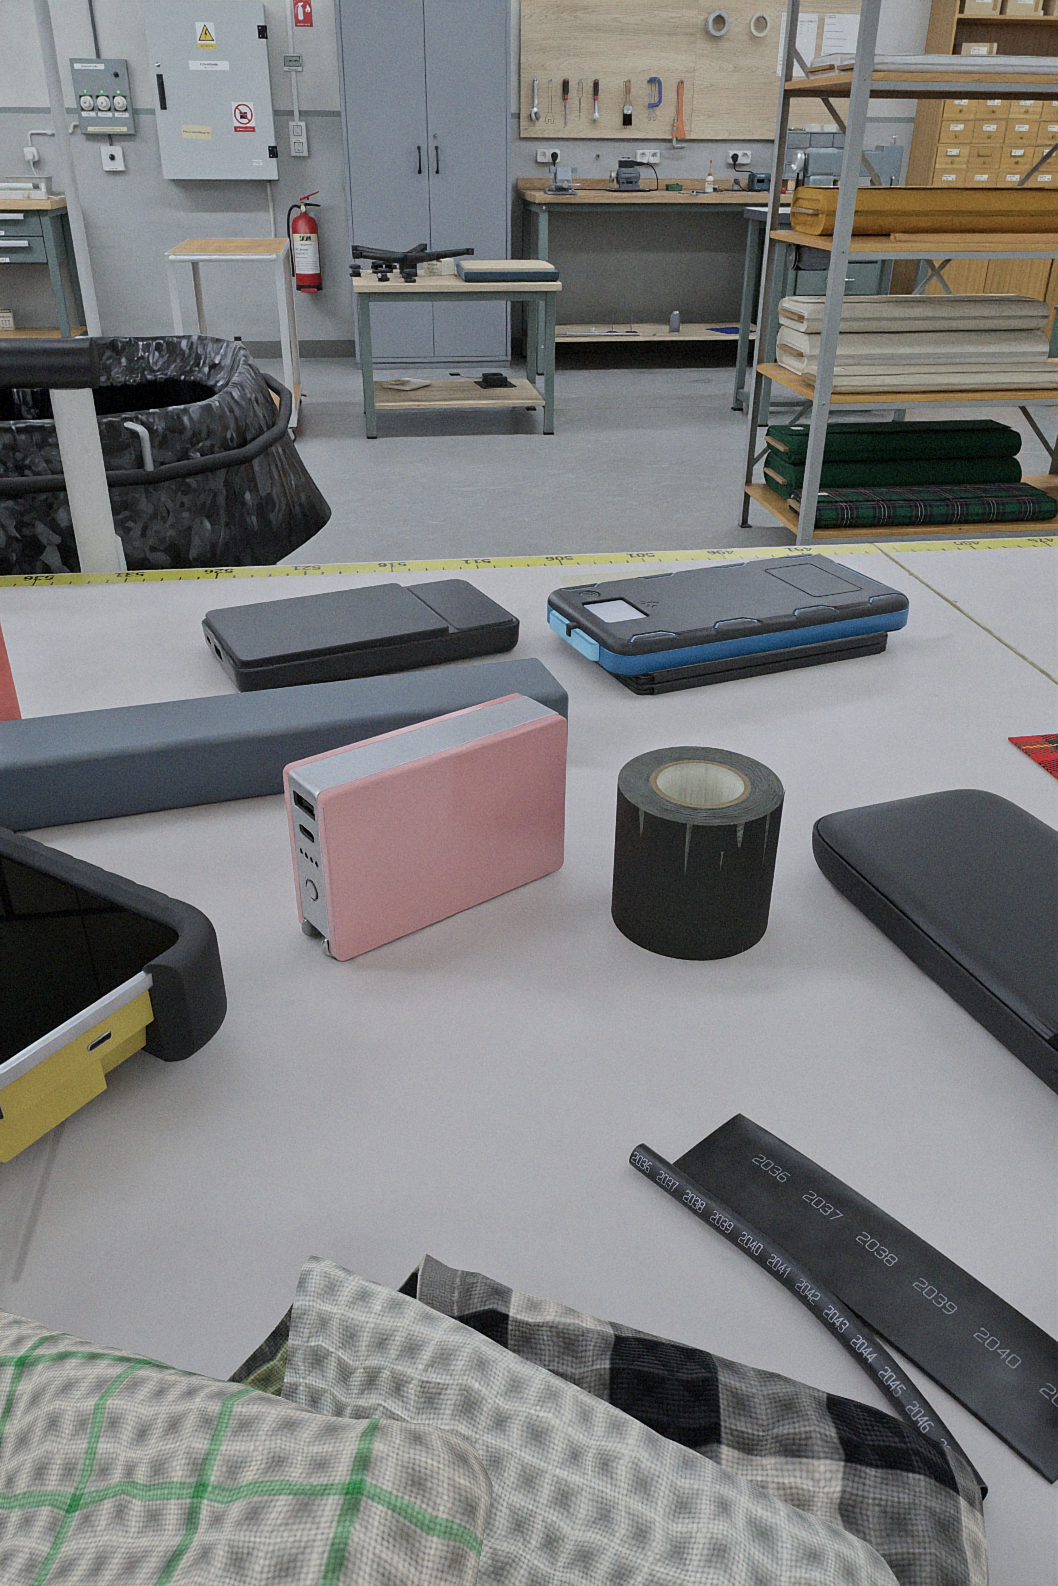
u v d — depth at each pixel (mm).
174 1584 145
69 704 514
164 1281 254
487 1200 274
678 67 6472
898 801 407
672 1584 161
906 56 2855
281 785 441
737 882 343
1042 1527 210
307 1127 294
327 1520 146
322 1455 155
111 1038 286
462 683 468
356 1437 157
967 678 546
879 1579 165
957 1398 229
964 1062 316
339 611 563
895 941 358
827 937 366
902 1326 243
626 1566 164
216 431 762
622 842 354
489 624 557
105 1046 285
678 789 368
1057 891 358
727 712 511
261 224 6584
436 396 5163
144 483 715
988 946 333
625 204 6134
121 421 712
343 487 4337
